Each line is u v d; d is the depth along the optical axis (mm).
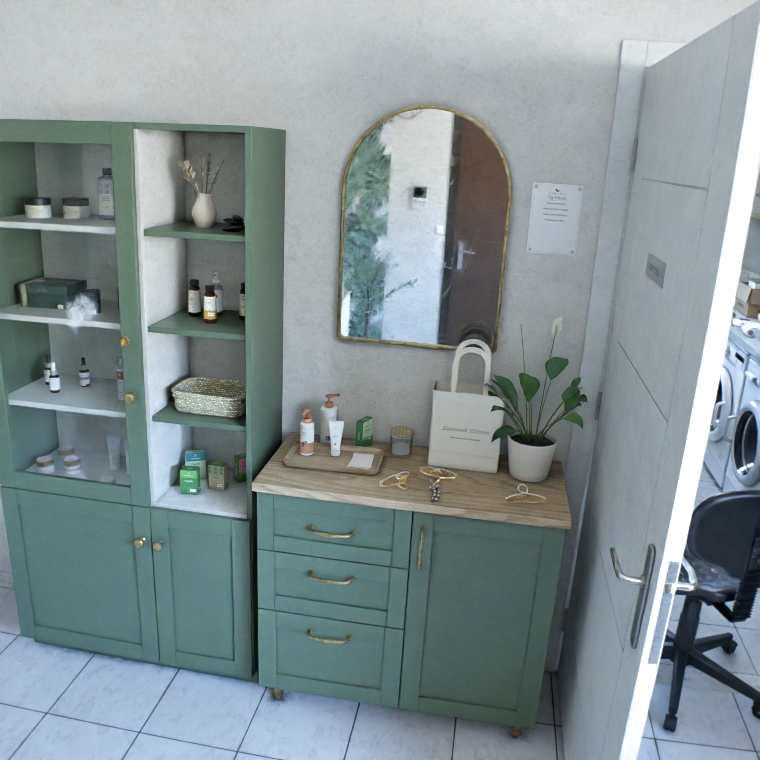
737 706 2479
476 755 2235
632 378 1832
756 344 3868
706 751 2275
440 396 2204
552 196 2150
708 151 1319
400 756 2219
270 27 2143
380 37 2101
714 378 1273
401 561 2117
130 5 2190
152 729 2266
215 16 2159
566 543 2465
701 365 1256
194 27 2179
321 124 2203
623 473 1826
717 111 1279
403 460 2309
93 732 2235
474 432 2220
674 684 2432
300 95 2188
